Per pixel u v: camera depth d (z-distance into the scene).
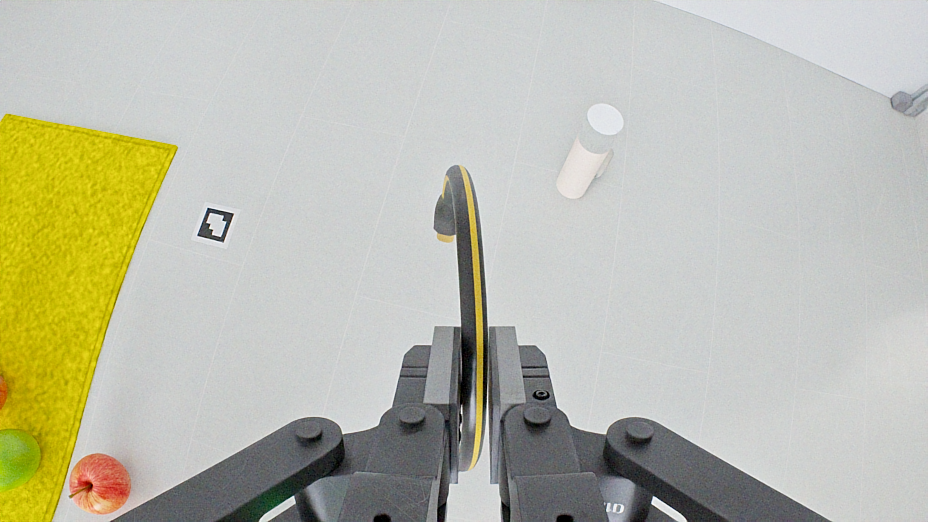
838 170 0.744
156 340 0.589
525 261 0.654
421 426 0.096
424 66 0.745
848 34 0.735
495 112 0.725
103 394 0.558
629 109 0.743
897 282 0.681
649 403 0.602
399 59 0.748
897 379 0.625
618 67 0.770
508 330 0.133
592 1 0.818
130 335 0.588
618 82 0.759
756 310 0.650
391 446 0.090
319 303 0.620
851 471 0.576
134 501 0.518
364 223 0.658
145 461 0.537
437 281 0.638
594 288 0.647
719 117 0.754
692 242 0.677
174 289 0.613
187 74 0.724
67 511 0.503
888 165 0.762
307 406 0.579
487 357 0.133
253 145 0.687
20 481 0.477
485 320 0.131
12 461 0.466
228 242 0.638
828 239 0.697
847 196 0.728
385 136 0.701
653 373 0.615
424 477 0.076
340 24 0.767
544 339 0.622
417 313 0.624
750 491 0.073
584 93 0.747
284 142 0.690
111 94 0.708
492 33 0.775
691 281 0.658
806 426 0.597
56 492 0.505
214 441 0.555
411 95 0.726
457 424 0.109
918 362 0.636
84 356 0.568
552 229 0.670
